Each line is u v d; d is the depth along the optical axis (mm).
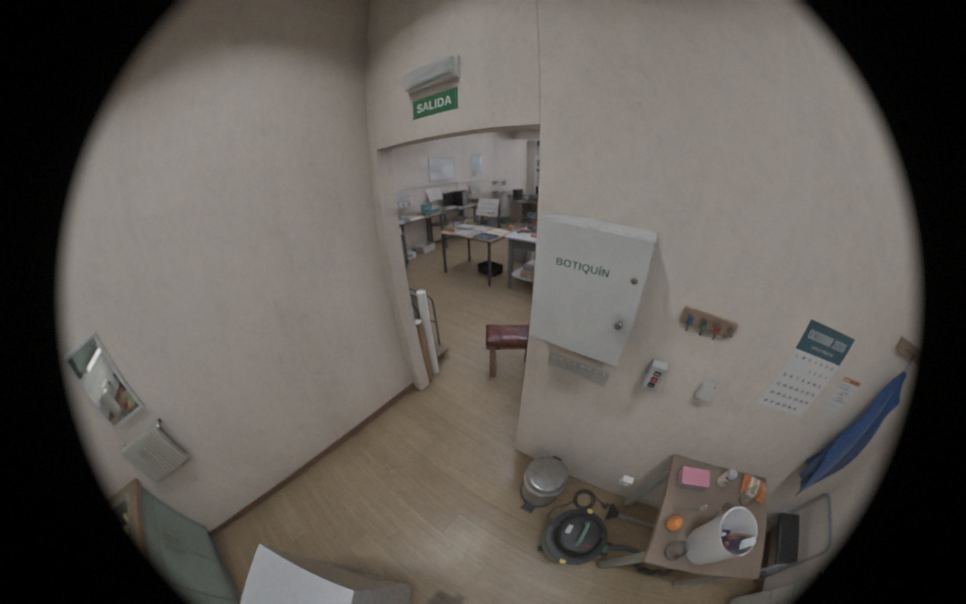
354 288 1558
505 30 594
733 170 444
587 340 830
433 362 2436
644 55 428
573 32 494
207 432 734
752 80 263
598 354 824
